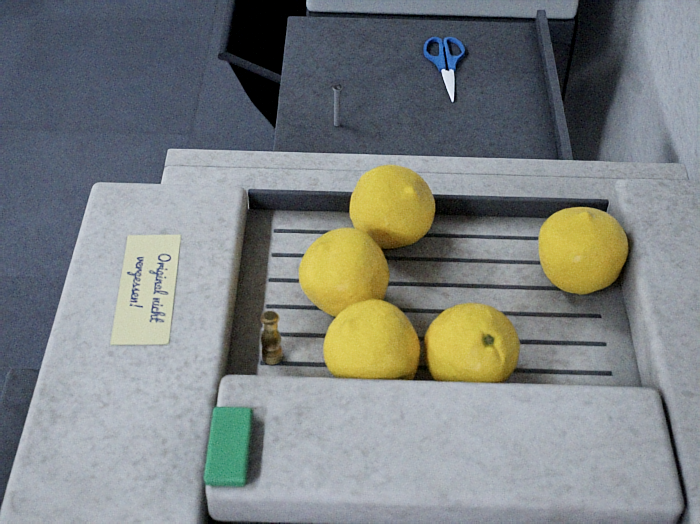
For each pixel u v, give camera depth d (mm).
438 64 1409
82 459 748
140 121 2679
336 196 953
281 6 2469
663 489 709
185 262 882
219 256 887
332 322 812
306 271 845
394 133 1319
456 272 918
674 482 714
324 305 845
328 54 1432
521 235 951
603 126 2011
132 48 2896
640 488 710
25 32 2939
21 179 2521
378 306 795
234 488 705
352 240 840
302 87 1380
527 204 954
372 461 720
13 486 732
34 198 2477
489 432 739
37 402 781
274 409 749
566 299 898
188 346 820
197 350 818
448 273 917
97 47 2896
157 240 898
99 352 815
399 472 715
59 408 778
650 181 927
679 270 854
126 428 767
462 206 958
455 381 791
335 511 713
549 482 711
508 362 788
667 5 1617
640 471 719
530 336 869
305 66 1412
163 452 753
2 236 2389
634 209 902
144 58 2865
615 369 847
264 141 2634
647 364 815
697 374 781
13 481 735
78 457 749
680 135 1533
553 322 880
